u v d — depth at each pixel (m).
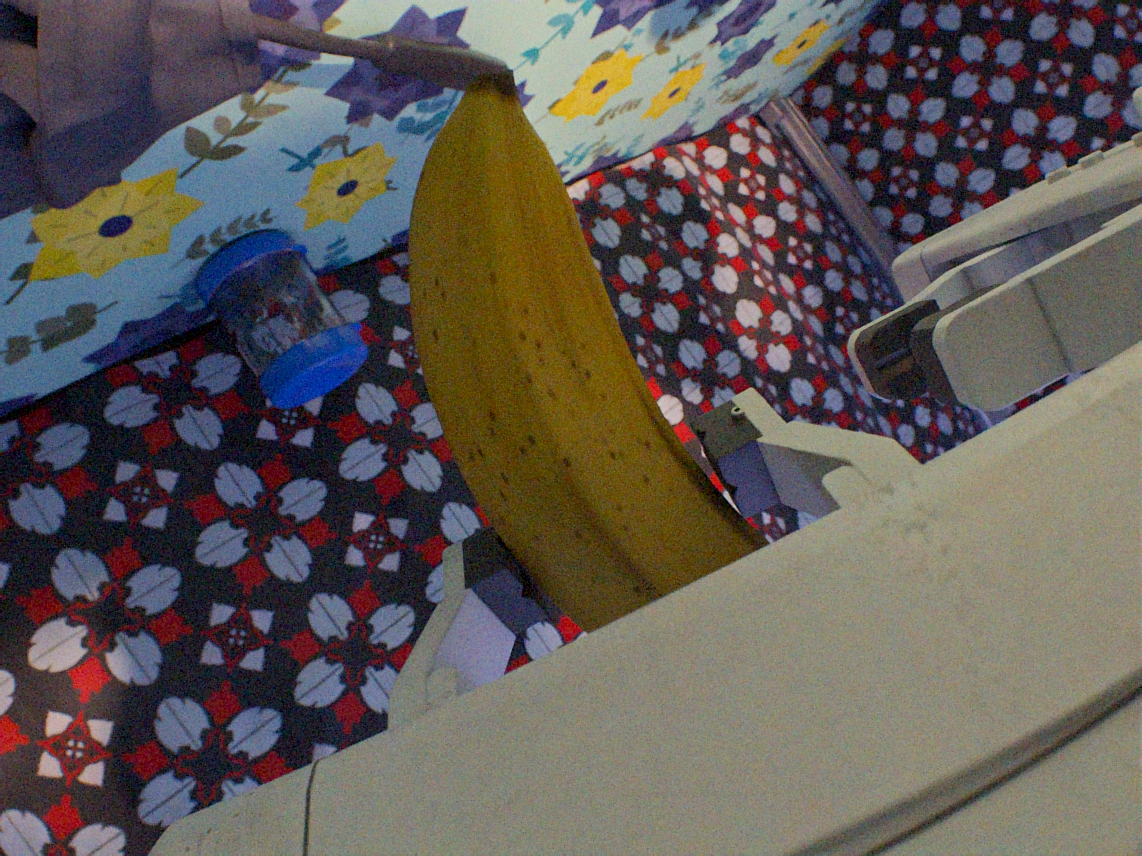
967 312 0.101
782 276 0.851
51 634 0.359
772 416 0.120
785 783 0.065
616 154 0.704
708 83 0.670
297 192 0.388
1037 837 0.052
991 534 0.073
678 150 0.819
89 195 0.274
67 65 0.174
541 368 0.111
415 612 0.486
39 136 0.195
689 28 0.514
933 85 0.798
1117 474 0.070
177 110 0.264
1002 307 0.100
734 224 0.824
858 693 0.068
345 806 0.088
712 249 0.776
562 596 0.130
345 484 0.488
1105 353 0.095
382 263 0.567
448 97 0.398
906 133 0.849
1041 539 0.070
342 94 0.331
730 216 0.829
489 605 0.129
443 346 0.116
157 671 0.389
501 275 0.108
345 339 0.403
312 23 0.271
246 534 0.442
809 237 0.887
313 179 0.387
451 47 0.337
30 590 0.361
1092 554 0.066
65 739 0.350
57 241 0.285
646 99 0.607
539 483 0.115
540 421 0.111
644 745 0.076
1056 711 0.057
